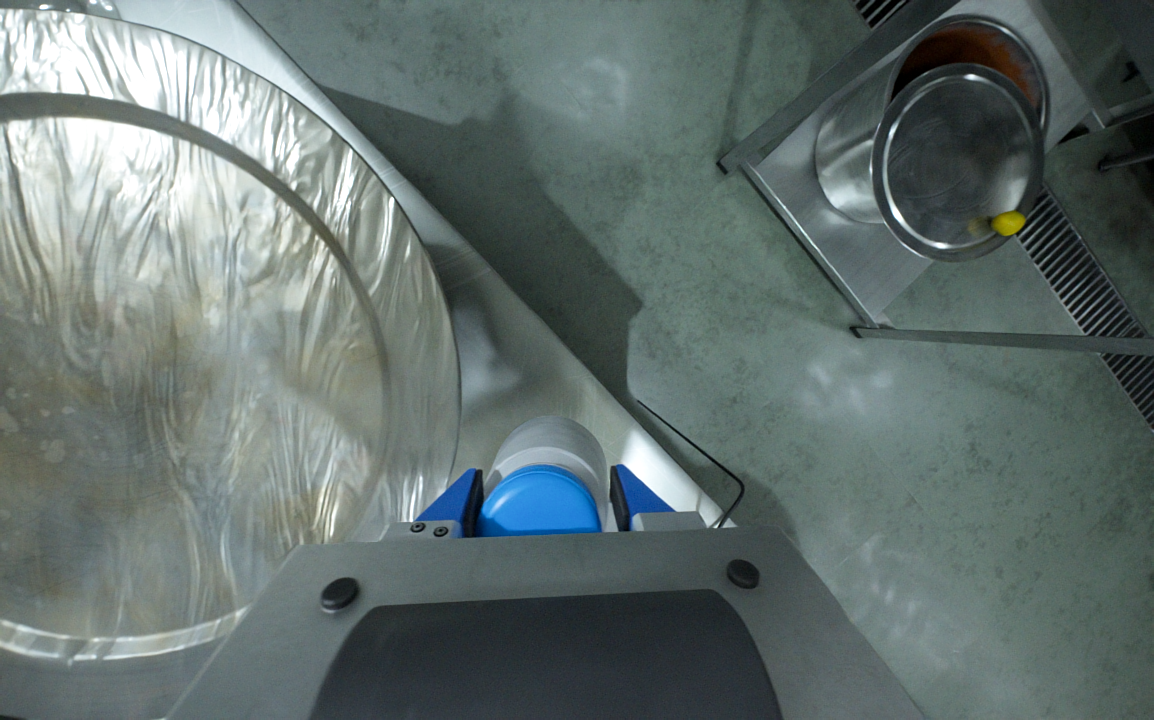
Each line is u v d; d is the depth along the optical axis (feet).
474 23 3.644
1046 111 3.003
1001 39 2.974
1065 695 5.076
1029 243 4.769
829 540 4.522
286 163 0.584
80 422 0.606
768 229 4.106
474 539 0.300
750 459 4.330
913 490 4.570
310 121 0.581
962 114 2.916
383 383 0.643
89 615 0.635
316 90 1.044
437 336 0.629
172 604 0.647
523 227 3.859
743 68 3.926
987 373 4.522
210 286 0.607
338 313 0.630
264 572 0.656
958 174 2.956
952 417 4.531
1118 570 4.972
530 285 3.918
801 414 4.340
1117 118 3.960
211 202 0.597
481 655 0.173
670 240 4.015
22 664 0.611
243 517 0.645
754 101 3.967
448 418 0.642
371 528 0.648
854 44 4.013
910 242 2.972
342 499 0.658
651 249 4.004
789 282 4.183
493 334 1.150
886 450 4.486
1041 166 3.020
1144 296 4.633
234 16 1.010
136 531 0.630
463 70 3.673
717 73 3.905
